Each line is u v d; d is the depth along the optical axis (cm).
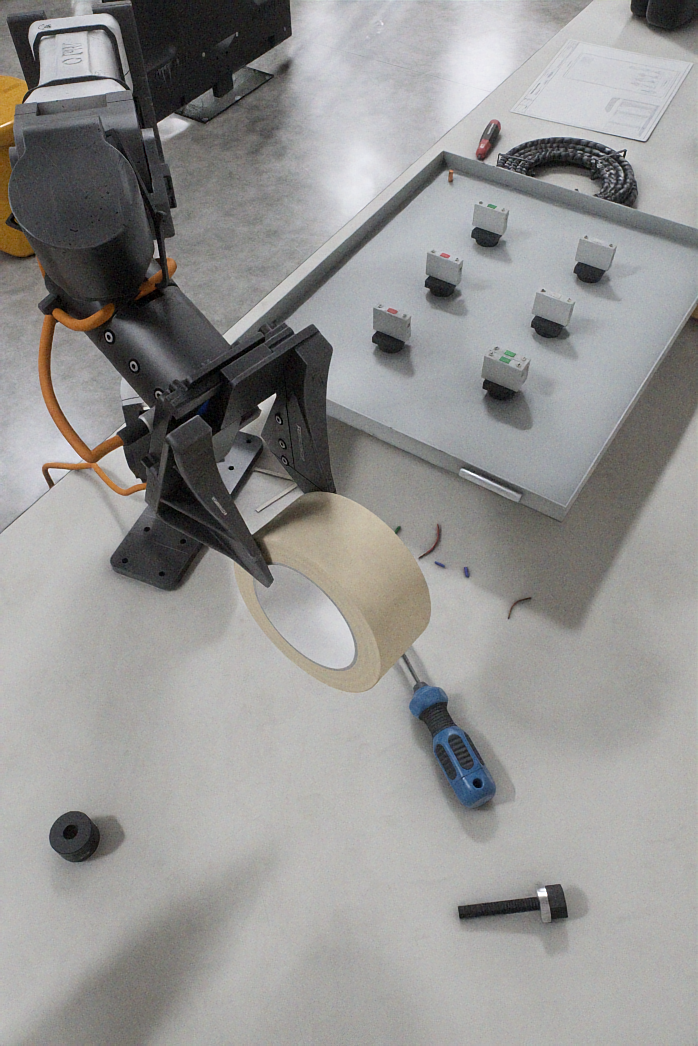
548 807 62.2
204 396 39.8
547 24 351.2
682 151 118.6
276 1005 54.7
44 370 42.8
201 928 57.6
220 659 70.3
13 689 69.0
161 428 41.9
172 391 39.8
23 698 68.5
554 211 99.0
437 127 301.2
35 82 61.1
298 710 67.3
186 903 58.6
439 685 68.5
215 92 314.0
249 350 41.1
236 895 58.8
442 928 57.3
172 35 283.5
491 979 55.4
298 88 321.3
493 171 102.3
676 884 58.8
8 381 222.9
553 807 62.2
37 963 56.5
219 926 57.6
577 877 59.2
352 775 64.0
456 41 343.3
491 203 100.4
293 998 54.9
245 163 288.6
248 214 269.5
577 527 78.2
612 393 80.0
